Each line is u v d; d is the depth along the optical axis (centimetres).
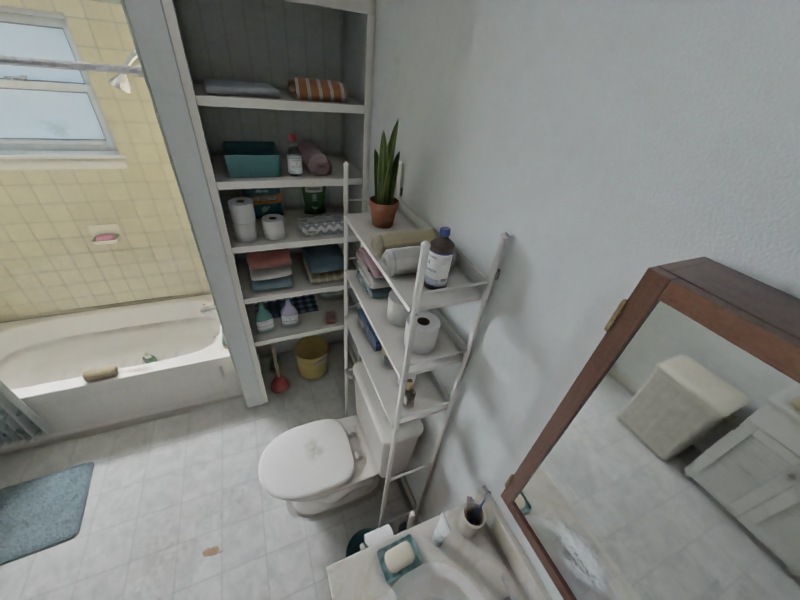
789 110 36.3
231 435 212.1
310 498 152.3
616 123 53.1
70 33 162.9
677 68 44.8
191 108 123.1
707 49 41.7
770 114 37.6
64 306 226.5
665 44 45.5
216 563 159.6
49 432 185.7
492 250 86.8
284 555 164.5
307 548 167.7
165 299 250.5
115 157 188.8
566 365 70.5
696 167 44.6
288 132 180.6
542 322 74.8
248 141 163.3
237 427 216.9
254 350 202.0
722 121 41.5
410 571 96.7
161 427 212.1
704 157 43.7
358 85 158.2
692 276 39.8
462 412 116.4
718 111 41.7
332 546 169.4
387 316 118.5
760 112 38.3
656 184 49.3
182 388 214.3
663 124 47.3
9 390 163.3
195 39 145.4
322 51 165.4
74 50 168.8
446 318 115.9
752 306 35.3
